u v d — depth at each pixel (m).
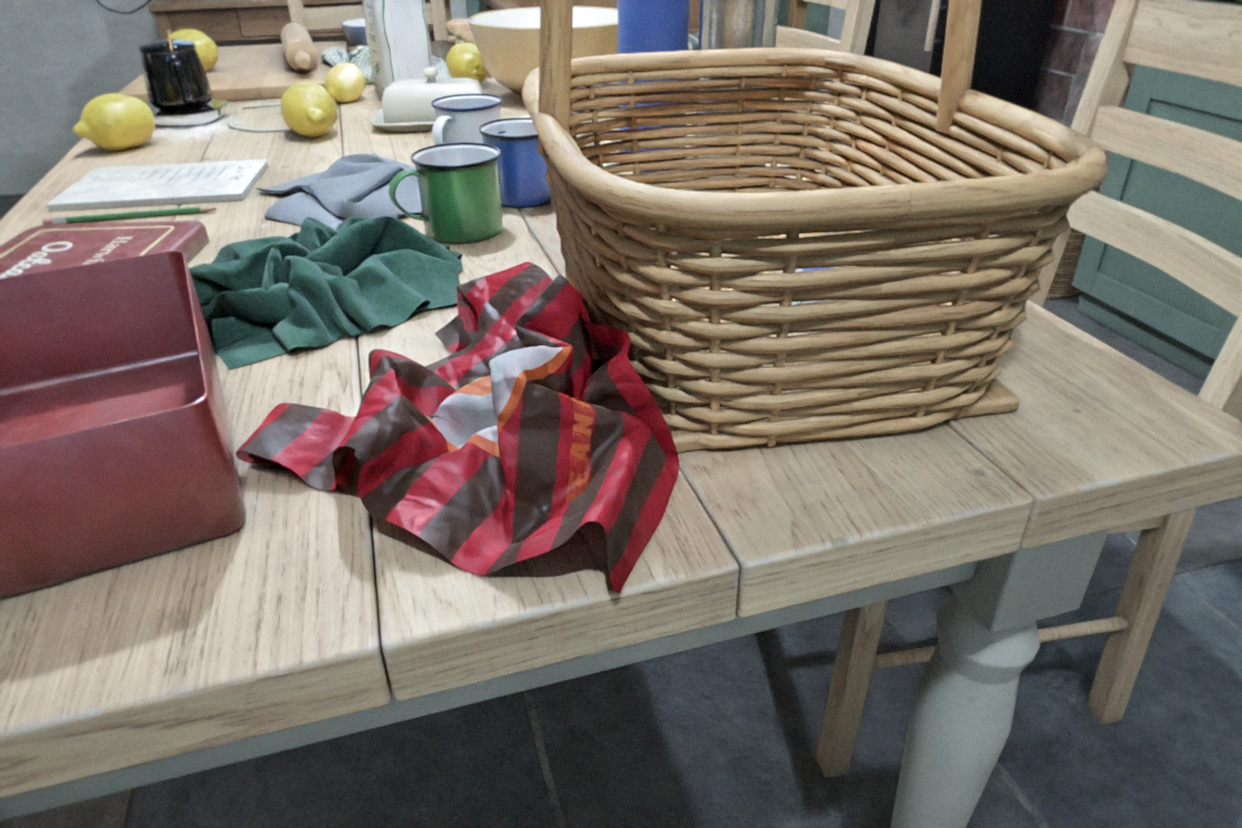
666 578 0.425
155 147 1.176
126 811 1.149
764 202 0.406
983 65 2.784
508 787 1.173
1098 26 2.711
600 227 0.480
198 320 0.527
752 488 0.488
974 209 0.427
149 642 0.393
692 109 0.799
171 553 0.446
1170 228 1.035
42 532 0.407
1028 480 0.492
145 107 1.154
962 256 0.452
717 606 0.443
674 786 1.171
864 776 1.180
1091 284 2.347
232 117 1.310
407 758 1.214
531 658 0.422
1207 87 1.934
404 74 1.354
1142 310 2.201
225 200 0.961
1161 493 0.511
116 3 3.345
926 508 0.471
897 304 0.465
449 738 1.242
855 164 0.765
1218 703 1.278
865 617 1.018
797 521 0.462
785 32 1.795
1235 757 1.198
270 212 0.901
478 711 1.282
